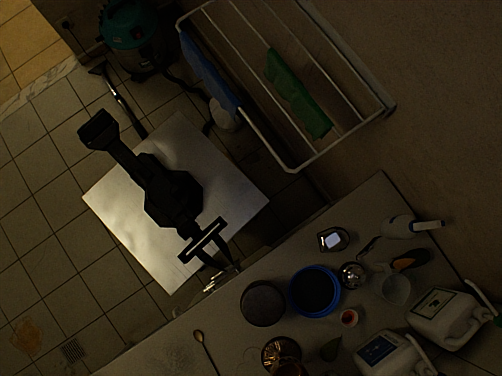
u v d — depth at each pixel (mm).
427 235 1164
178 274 1126
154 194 845
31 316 1893
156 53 1922
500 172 708
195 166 1184
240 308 1041
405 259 1097
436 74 712
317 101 1339
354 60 934
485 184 777
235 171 1186
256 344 1090
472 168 788
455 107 721
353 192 1179
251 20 1380
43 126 2077
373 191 1182
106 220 1145
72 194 2017
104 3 1814
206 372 1070
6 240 1957
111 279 1948
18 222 1977
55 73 2135
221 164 1188
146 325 1915
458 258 1097
